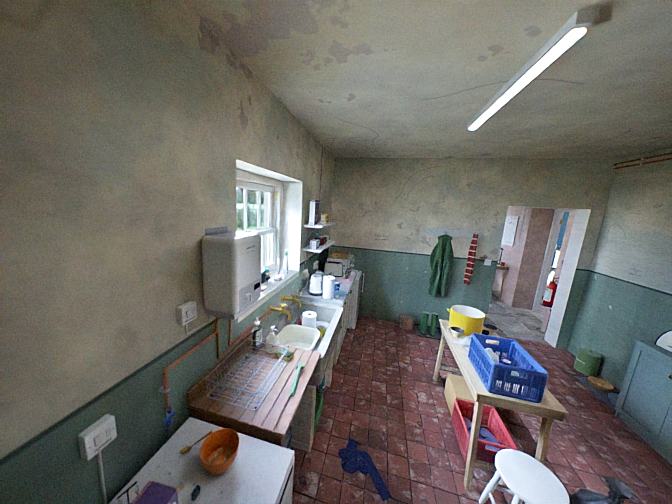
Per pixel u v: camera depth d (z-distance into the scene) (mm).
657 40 1040
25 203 596
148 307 950
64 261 682
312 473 1711
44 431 675
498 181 3381
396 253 3912
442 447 1952
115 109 769
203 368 1305
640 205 2698
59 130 644
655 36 1018
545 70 1296
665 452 1926
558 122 1987
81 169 699
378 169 3772
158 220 955
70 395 727
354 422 2137
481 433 1915
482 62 1258
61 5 623
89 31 685
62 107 645
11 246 580
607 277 3001
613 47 1097
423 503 1570
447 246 3614
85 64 683
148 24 842
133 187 848
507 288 5259
